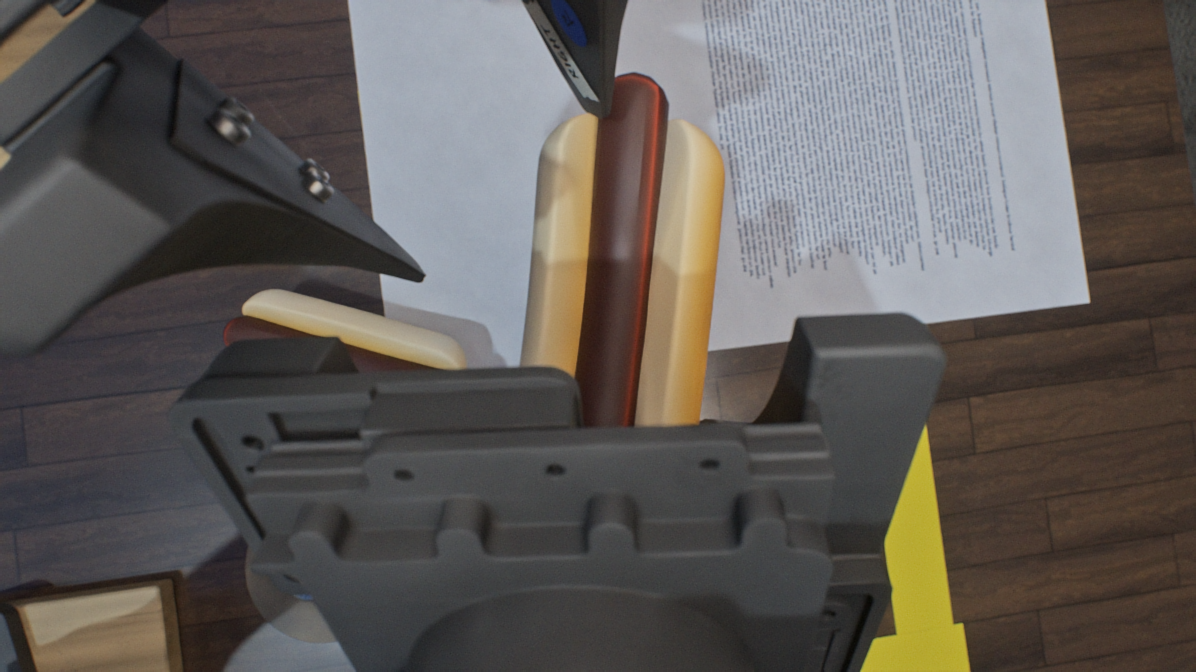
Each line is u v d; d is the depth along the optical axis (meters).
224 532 0.399
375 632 0.097
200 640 0.396
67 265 0.058
